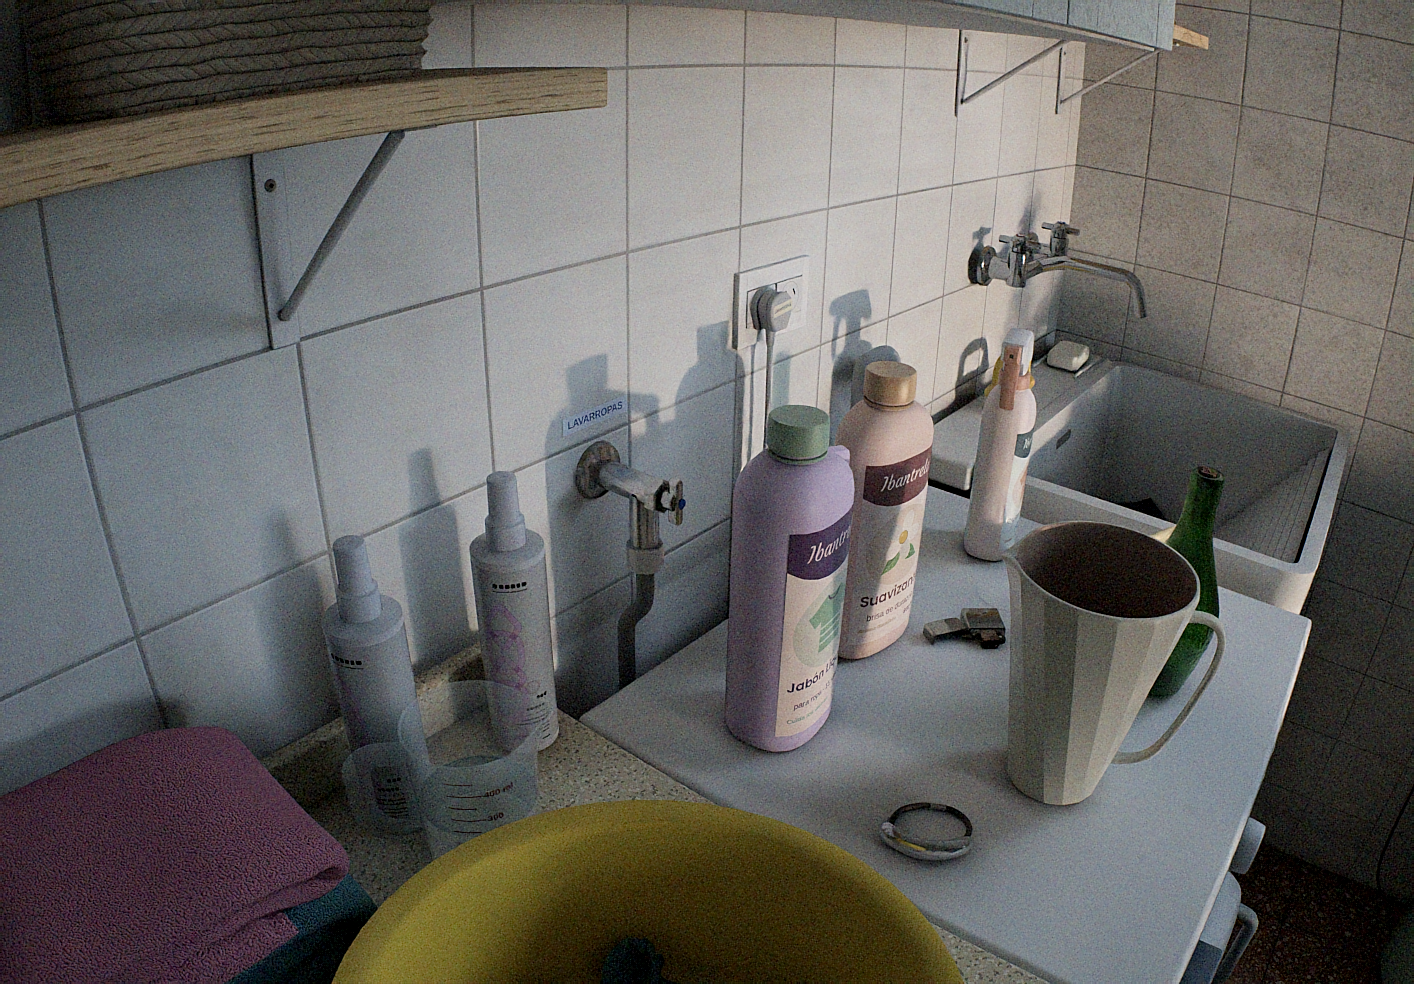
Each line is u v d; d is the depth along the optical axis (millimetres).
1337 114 1221
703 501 969
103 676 521
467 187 640
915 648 892
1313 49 1209
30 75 391
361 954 415
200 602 567
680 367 880
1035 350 1616
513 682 679
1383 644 1416
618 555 889
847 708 813
